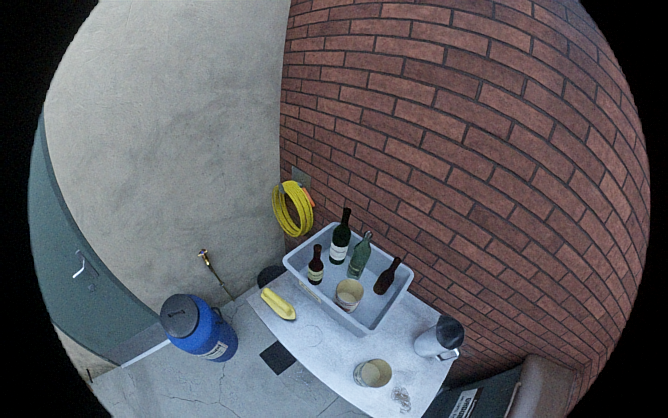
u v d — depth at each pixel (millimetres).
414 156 561
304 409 753
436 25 326
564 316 258
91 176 271
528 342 391
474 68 328
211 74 546
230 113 716
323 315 653
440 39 344
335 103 674
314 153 865
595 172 156
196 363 801
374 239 823
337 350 547
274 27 603
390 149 608
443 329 547
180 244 781
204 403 558
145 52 268
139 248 568
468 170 459
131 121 367
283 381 907
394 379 461
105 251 386
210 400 602
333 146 771
